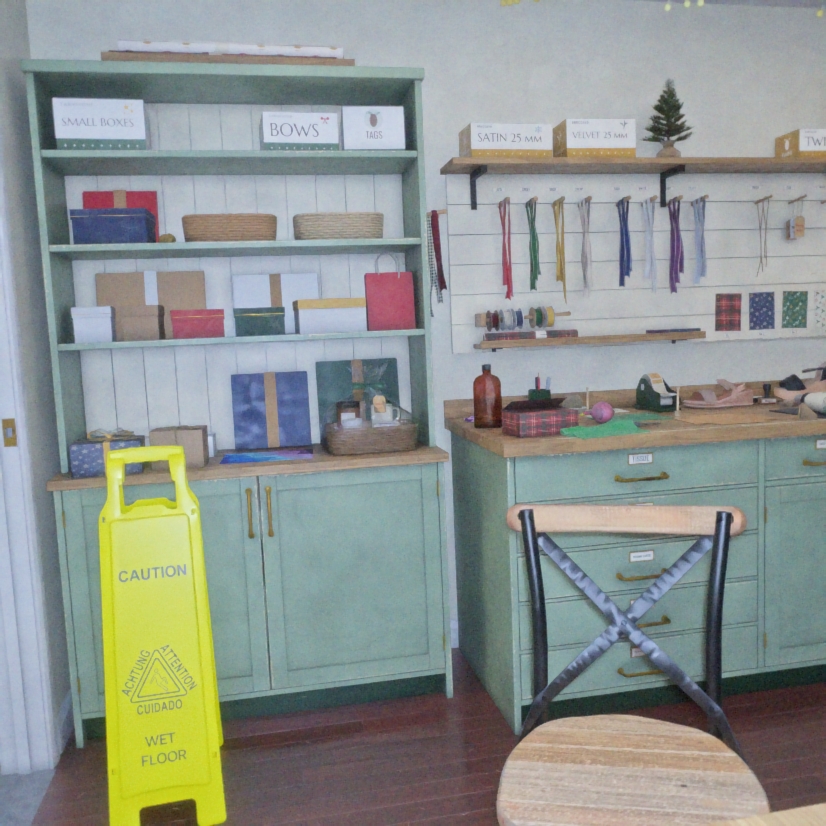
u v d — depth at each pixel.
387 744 2.394
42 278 2.597
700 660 2.517
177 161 2.520
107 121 2.440
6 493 2.233
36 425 2.422
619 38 3.009
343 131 2.598
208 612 2.293
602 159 2.833
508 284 2.960
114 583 2.023
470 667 2.912
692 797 1.303
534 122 2.976
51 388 2.623
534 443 2.302
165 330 2.721
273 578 2.518
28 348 2.389
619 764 1.409
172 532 2.068
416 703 2.649
